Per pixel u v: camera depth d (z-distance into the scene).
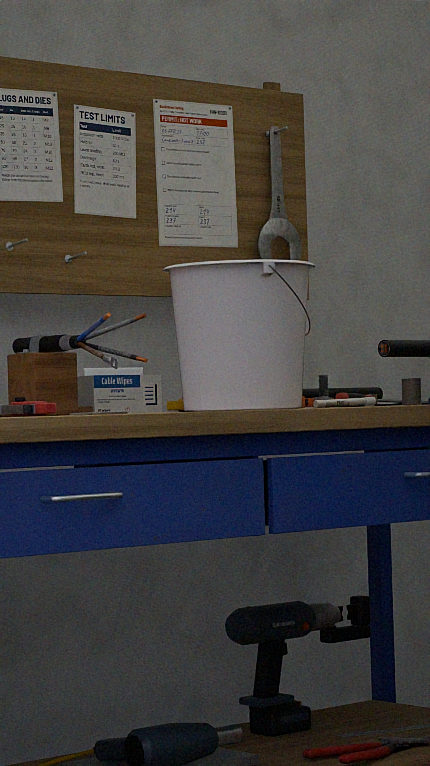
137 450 2.980
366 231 4.292
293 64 4.154
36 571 3.651
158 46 3.898
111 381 3.513
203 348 3.238
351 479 3.278
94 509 2.901
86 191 3.650
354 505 3.281
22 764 3.464
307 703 4.122
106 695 3.755
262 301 3.216
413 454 3.385
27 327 3.655
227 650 3.974
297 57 4.163
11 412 3.169
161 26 3.905
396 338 4.348
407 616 4.343
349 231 4.256
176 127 3.808
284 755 3.477
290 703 3.709
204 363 3.239
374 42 4.329
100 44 3.797
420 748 3.507
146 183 3.753
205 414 3.019
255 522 3.124
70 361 3.434
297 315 3.268
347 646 4.209
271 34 4.113
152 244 3.758
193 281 3.239
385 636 4.091
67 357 3.430
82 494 2.845
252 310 3.213
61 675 3.683
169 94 3.800
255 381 3.222
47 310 3.688
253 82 4.073
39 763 3.469
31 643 3.637
